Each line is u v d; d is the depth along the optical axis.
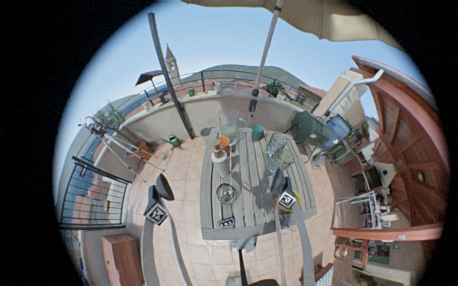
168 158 0.994
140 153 0.620
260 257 0.757
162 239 0.522
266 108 0.985
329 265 0.499
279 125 1.330
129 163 0.500
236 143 0.463
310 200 0.417
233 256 0.711
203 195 0.319
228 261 0.665
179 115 0.702
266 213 0.347
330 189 1.493
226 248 0.743
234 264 0.659
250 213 0.334
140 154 0.628
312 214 0.383
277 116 1.132
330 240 0.963
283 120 1.210
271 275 0.632
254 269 0.661
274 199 0.370
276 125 1.332
